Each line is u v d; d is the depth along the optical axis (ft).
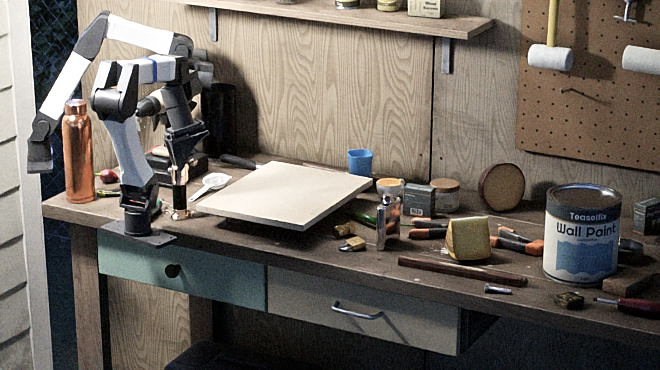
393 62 12.598
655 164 11.636
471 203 12.261
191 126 11.627
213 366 12.963
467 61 12.255
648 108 11.523
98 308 12.495
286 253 11.179
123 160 11.149
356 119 12.952
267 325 14.145
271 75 13.245
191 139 11.675
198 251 11.680
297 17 12.258
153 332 14.888
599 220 10.424
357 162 12.388
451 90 12.410
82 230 12.312
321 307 11.259
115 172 12.972
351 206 12.172
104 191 12.381
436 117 12.558
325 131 13.148
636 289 10.471
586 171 12.036
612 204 10.451
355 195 11.966
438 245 11.357
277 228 11.680
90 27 12.674
